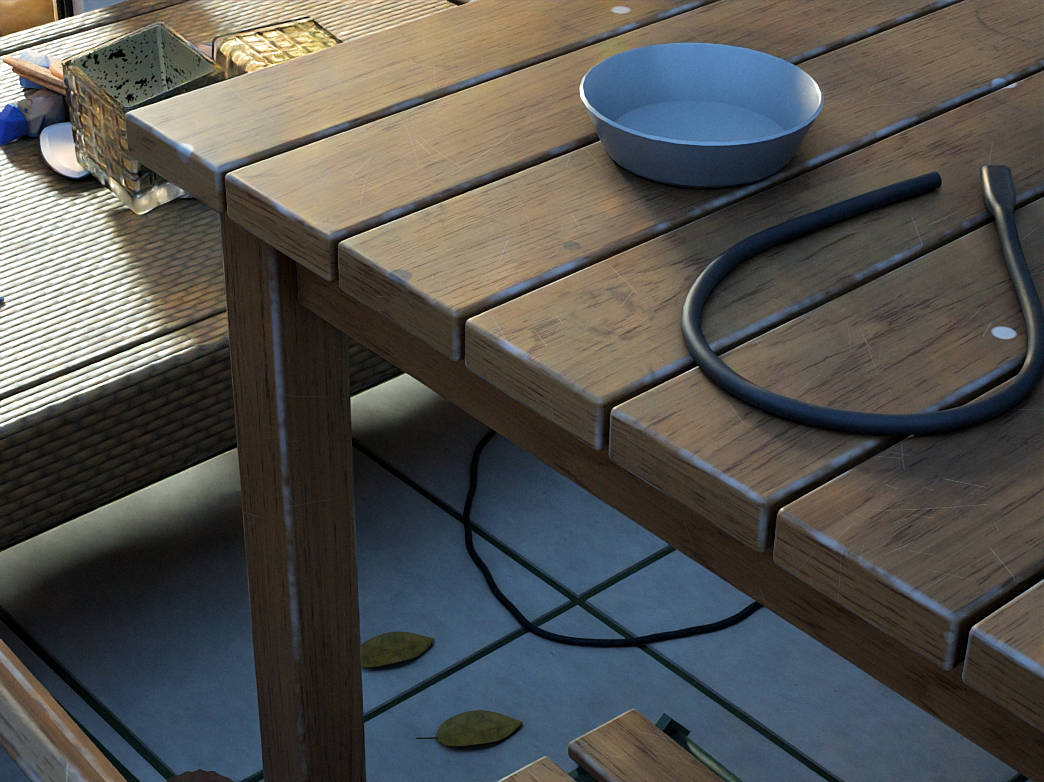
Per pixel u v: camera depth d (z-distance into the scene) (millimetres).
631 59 957
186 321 1585
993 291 829
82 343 1555
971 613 658
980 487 713
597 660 1755
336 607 1104
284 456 1030
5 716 474
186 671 1737
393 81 995
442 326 819
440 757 1651
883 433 737
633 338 795
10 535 1494
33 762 462
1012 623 651
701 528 809
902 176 915
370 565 1863
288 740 1145
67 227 1710
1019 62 1023
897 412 753
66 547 1880
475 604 1818
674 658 1758
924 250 863
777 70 951
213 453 2016
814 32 1052
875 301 821
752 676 1739
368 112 965
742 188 904
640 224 874
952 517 698
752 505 710
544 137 944
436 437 2039
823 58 1024
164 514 1925
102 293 1619
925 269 844
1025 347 793
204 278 1640
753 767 1645
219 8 2113
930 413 738
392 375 2141
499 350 795
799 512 700
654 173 899
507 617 1803
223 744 1662
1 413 1469
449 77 1000
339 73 1002
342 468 1061
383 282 841
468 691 1719
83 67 1723
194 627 1786
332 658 1120
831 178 912
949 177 914
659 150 885
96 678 1728
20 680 596
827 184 907
